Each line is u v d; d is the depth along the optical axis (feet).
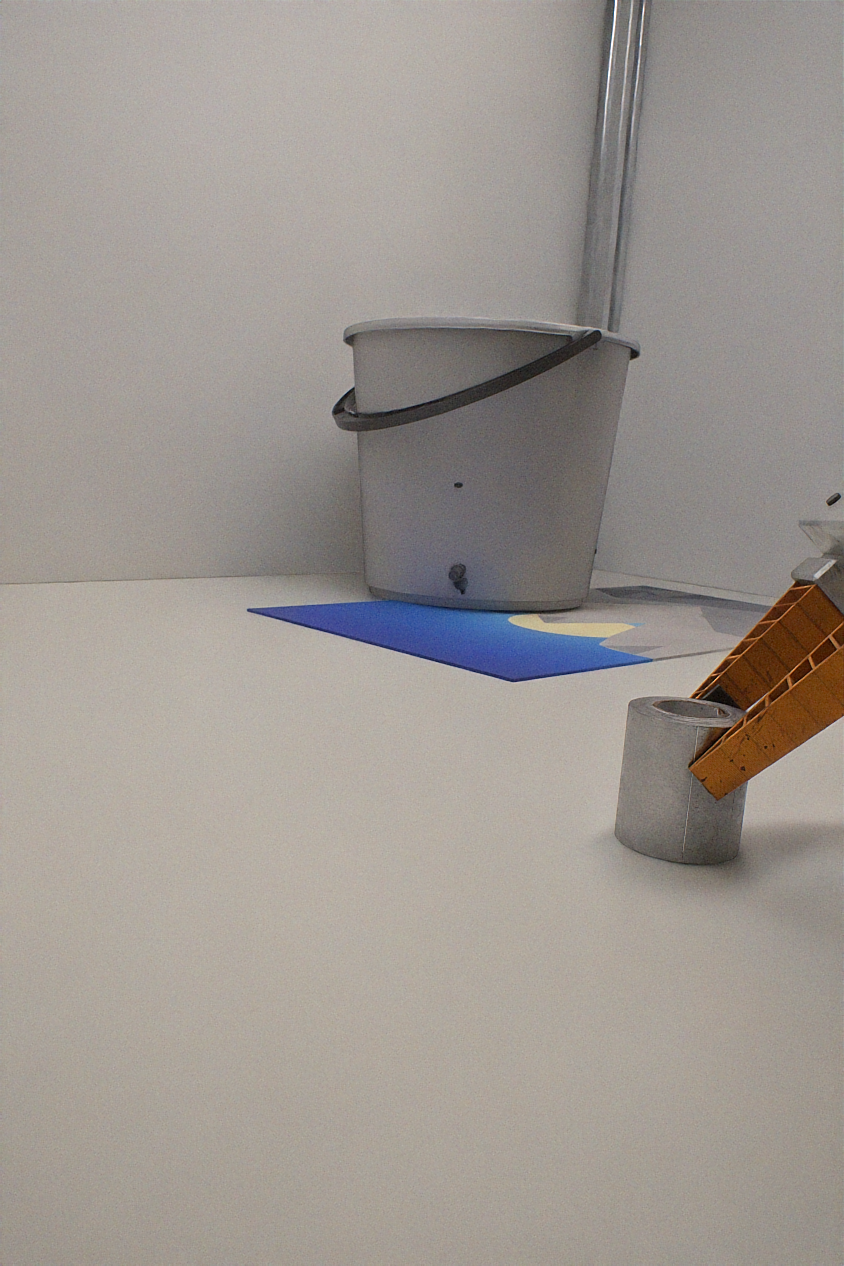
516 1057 0.791
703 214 4.176
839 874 1.212
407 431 2.981
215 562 3.432
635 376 4.455
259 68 3.231
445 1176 0.653
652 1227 0.622
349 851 1.173
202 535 3.380
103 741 1.521
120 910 0.986
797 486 3.976
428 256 3.844
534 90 4.075
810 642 1.335
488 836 1.252
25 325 2.871
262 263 3.360
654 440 4.410
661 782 1.205
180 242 3.149
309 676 2.055
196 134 3.124
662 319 4.342
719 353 4.169
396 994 0.870
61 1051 0.755
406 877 1.113
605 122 4.325
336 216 3.528
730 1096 0.760
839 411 3.841
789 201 3.920
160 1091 0.717
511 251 4.141
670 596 3.779
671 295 4.305
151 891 1.032
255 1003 0.840
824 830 1.363
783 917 1.081
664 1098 0.752
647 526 4.464
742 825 1.360
